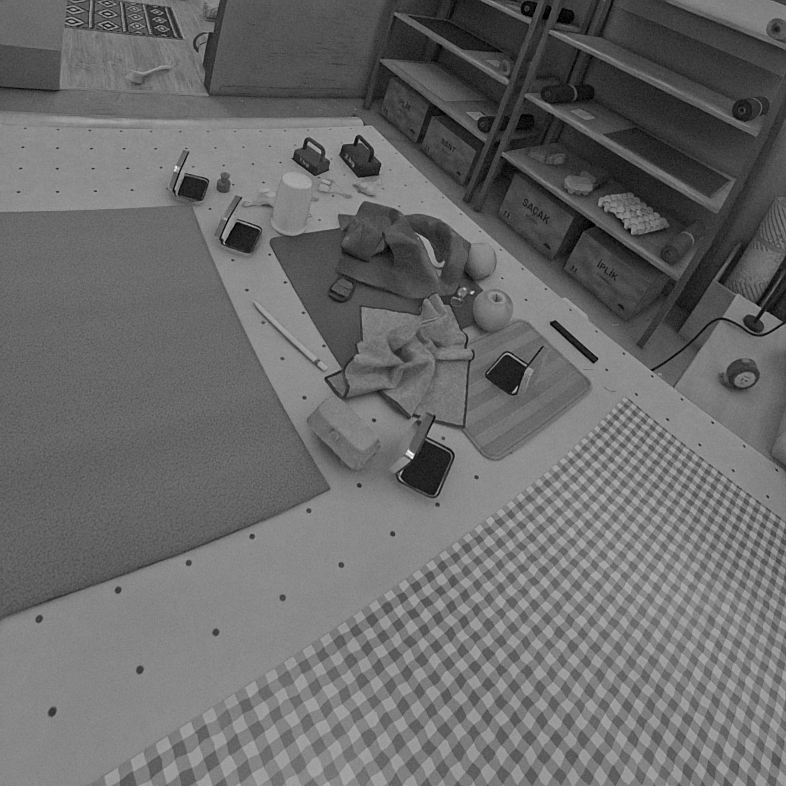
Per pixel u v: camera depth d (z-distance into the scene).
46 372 0.408
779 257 1.749
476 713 0.216
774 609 0.316
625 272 2.036
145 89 2.590
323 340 0.664
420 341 0.698
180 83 2.836
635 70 2.079
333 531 0.376
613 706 0.226
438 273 0.901
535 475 0.513
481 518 0.435
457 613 0.311
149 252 0.685
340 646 0.256
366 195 1.122
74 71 2.418
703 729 0.199
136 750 0.132
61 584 0.217
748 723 0.199
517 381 0.674
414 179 1.273
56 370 0.418
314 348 0.642
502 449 0.546
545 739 0.197
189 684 0.188
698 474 0.535
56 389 0.396
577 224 2.363
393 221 0.958
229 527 0.338
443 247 0.974
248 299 0.689
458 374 0.669
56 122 0.896
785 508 0.467
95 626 0.200
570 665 0.266
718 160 2.203
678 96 1.897
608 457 0.558
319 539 0.362
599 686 0.245
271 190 1.005
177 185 0.859
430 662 0.257
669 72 2.368
